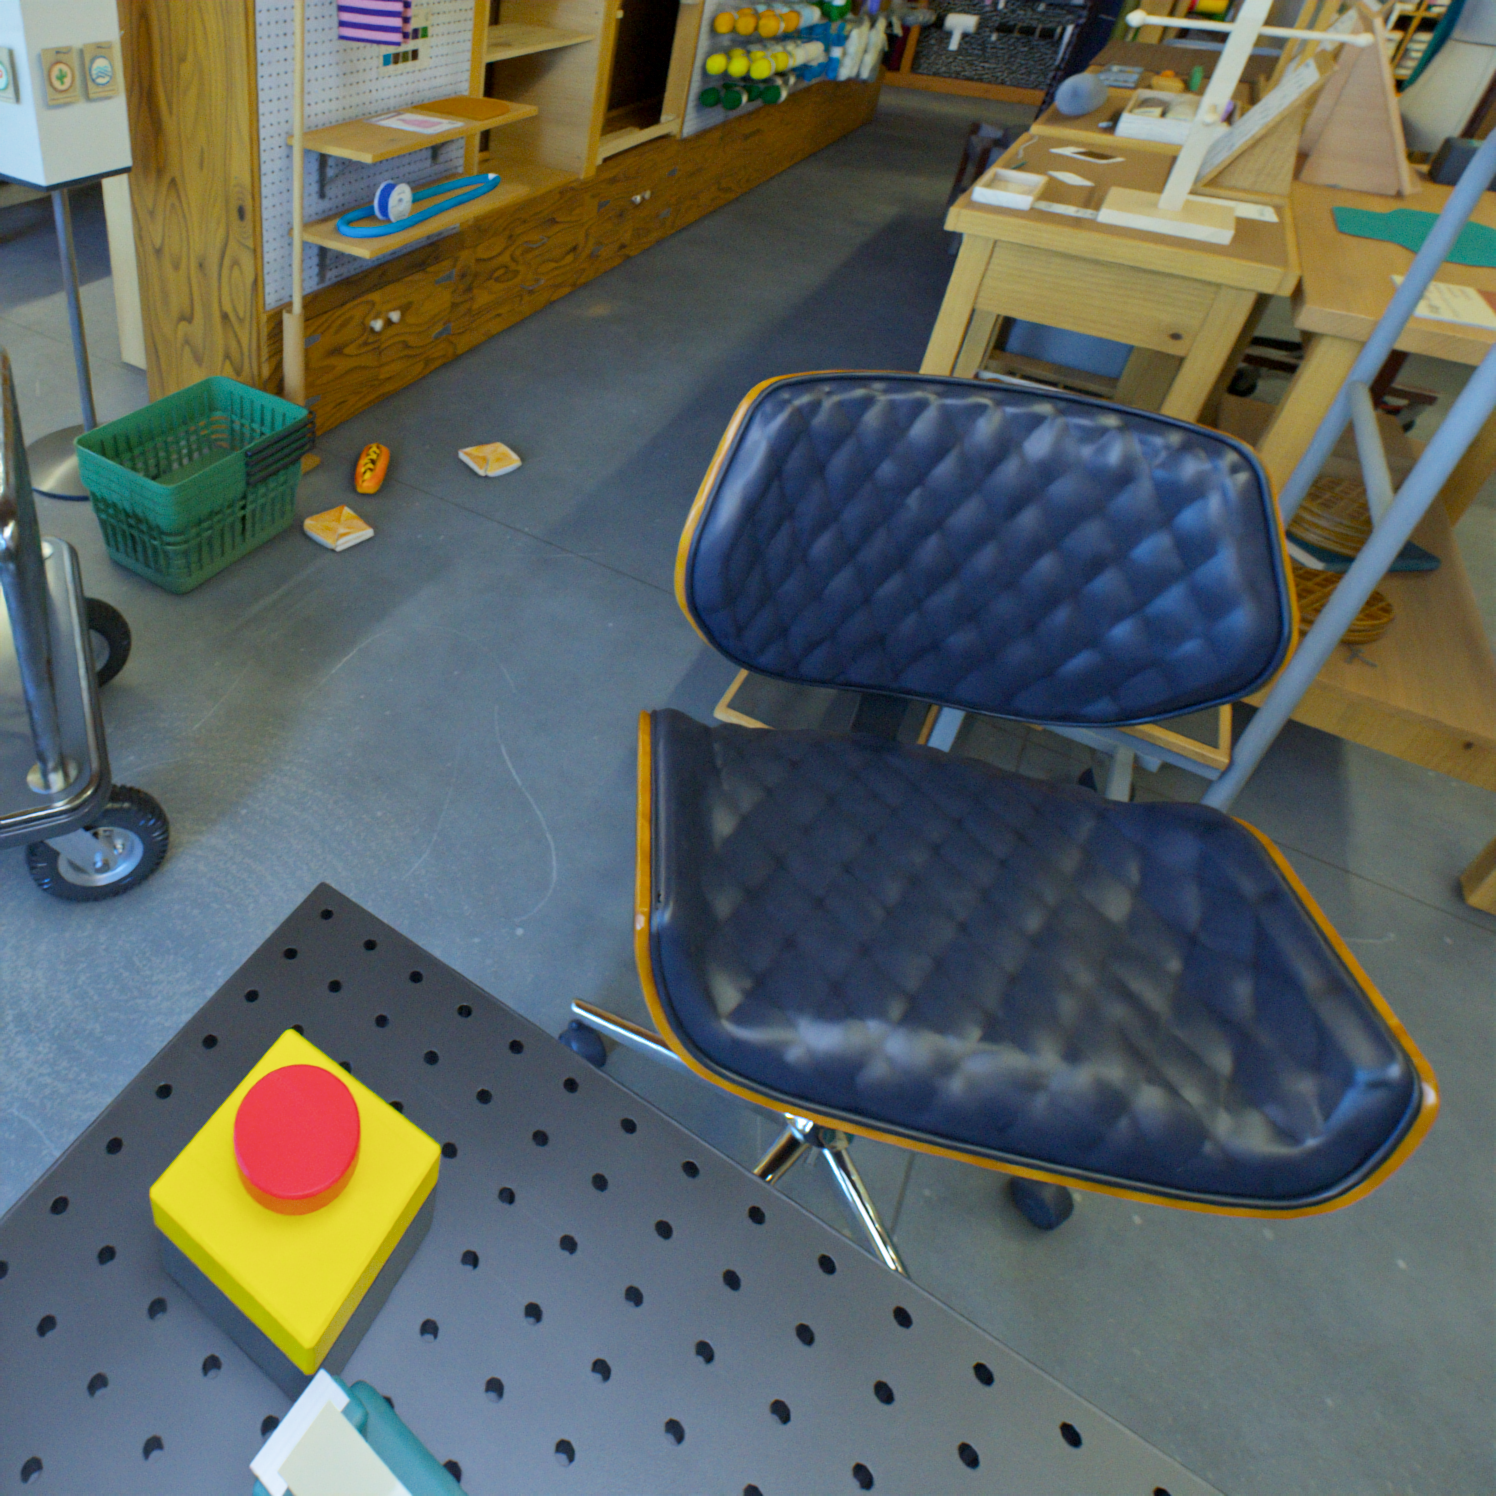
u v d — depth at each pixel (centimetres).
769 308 371.5
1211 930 85.4
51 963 142.6
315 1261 30.9
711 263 412.3
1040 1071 74.9
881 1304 35.1
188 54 220.3
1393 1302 114.2
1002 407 96.3
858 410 96.8
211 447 243.4
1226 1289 114.6
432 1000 43.8
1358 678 161.5
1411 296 125.1
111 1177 37.5
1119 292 155.7
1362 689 159.3
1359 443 118.0
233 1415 31.9
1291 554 190.8
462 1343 33.7
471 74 280.4
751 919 86.2
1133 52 325.2
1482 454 226.2
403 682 194.4
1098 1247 117.7
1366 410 123.6
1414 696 158.4
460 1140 39.0
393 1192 32.6
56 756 131.0
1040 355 247.0
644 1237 36.5
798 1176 122.9
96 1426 31.6
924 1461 31.6
